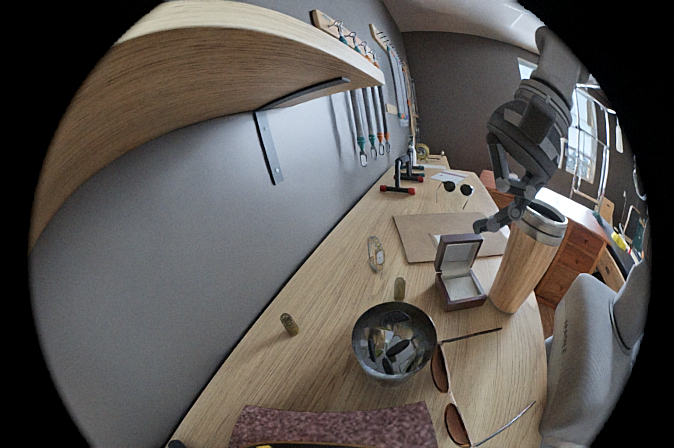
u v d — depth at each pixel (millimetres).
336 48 98
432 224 463
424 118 2261
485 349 201
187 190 188
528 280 176
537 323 192
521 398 123
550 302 865
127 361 111
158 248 165
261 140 274
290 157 350
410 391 190
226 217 255
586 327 86
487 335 216
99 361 68
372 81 199
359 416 109
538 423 78
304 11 188
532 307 217
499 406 131
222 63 62
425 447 72
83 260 66
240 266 294
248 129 245
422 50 1448
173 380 175
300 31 61
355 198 673
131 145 88
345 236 490
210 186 218
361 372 224
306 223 442
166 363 170
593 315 82
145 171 126
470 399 156
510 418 110
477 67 1243
